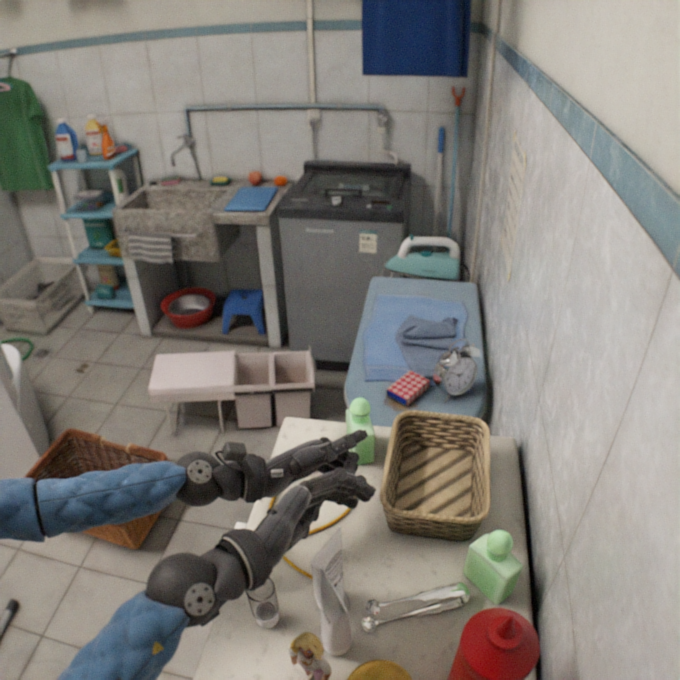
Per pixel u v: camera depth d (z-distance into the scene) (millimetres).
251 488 682
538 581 726
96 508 606
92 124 2852
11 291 3280
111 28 2674
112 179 2836
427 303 1807
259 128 2864
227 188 2934
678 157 412
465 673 488
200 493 658
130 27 2659
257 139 2900
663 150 443
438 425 939
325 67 2633
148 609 443
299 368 2611
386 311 1770
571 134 748
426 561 769
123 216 2722
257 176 2913
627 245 512
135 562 1904
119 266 3518
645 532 405
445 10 1982
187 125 2893
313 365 2471
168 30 2637
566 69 807
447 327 1646
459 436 939
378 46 2095
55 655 1573
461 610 699
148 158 3061
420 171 2851
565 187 779
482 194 2060
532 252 1019
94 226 3198
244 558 507
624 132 546
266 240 2681
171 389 2291
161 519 2077
